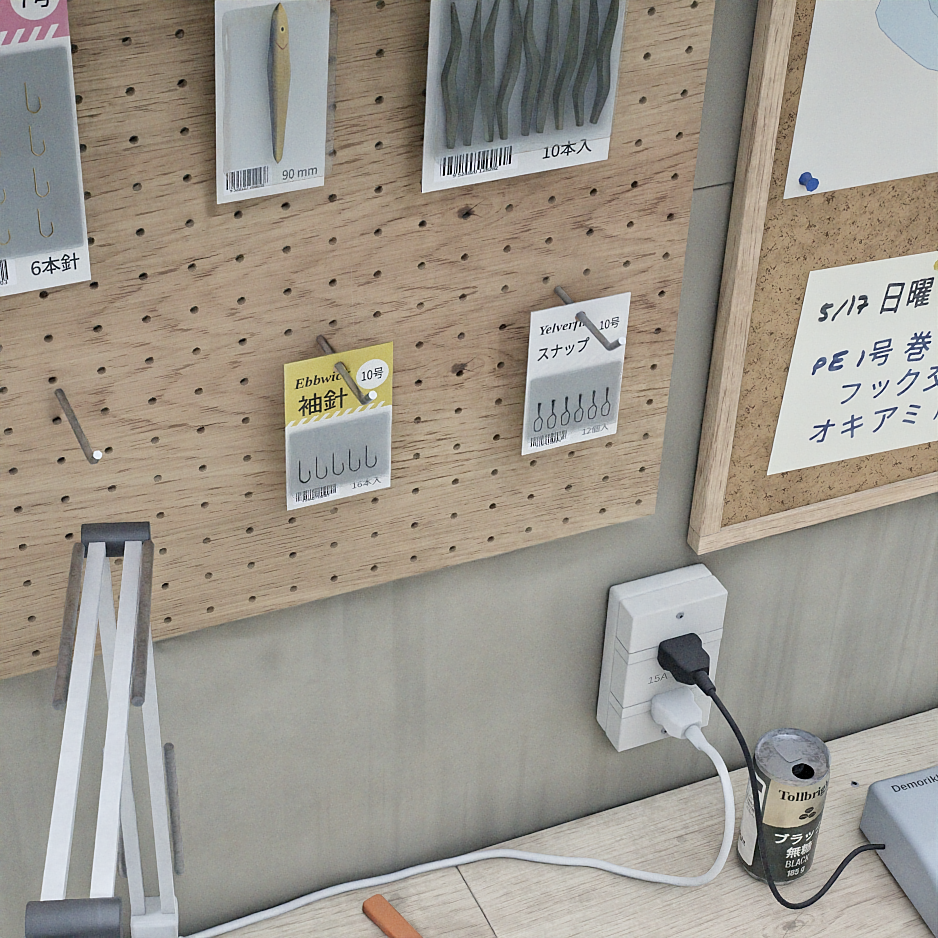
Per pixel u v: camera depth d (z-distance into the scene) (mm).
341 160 987
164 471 1051
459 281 1061
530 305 1091
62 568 1060
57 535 1046
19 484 1018
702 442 1235
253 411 1053
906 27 1101
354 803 1302
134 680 870
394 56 966
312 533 1120
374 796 1306
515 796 1367
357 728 1262
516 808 1375
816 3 1066
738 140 1117
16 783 1167
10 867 1204
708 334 1193
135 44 906
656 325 1138
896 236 1192
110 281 971
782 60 1074
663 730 1331
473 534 1173
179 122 938
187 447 1049
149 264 975
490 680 1288
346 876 1340
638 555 1279
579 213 1068
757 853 1338
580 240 1079
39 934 713
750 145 1103
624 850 1376
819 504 1299
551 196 1060
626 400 1162
